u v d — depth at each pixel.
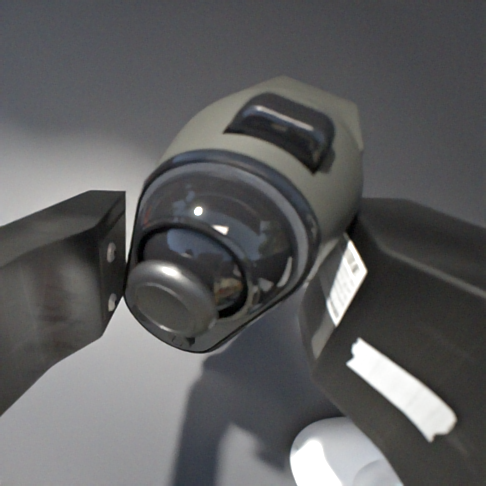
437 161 0.105
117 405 0.153
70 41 0.166
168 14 0.144
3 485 0.183
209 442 0.135
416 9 0.107
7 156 0.184
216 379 0.134
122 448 0.152
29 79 0.178
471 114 0.101
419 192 0.106
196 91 0.138
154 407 0.145
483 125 0.100
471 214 0.101
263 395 0.126
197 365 0.137
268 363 0.125
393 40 0.110
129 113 0.152
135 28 0.151
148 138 0.148
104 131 0.157
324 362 0.050
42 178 0.173
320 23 0.119
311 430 0.111
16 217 0.181
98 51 0.159
